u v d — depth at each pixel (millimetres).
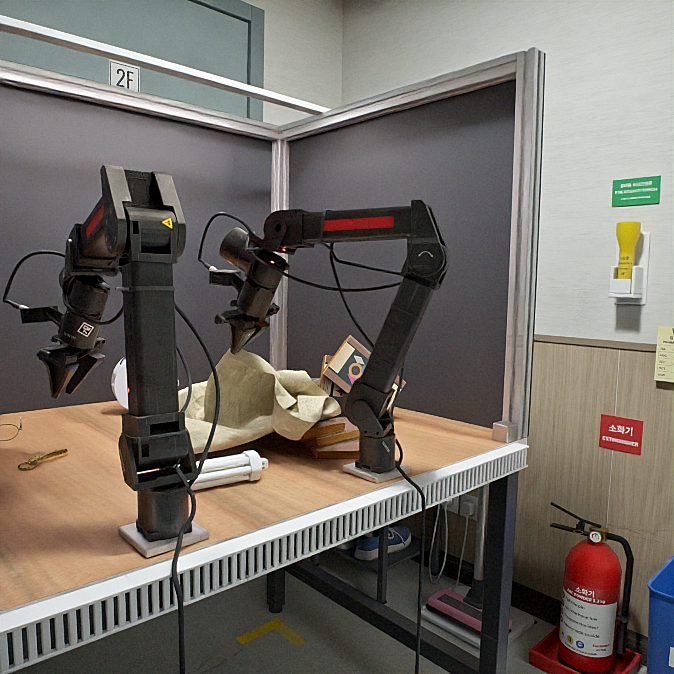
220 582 657
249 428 1018
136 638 1680
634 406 1584
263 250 988
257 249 946
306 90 2263
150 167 1485
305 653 1634
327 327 1648
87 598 554
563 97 1692
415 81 2102
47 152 1310
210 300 1640
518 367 1156
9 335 1287
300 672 1551
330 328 1639
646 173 1532
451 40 1976
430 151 1344
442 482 941
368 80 2276
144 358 666
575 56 1658
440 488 943
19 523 714
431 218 857
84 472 915
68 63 1614
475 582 1795
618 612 1522
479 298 1263
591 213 1650
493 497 1196
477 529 1787
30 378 1325
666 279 1509
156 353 675
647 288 1546
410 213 871
